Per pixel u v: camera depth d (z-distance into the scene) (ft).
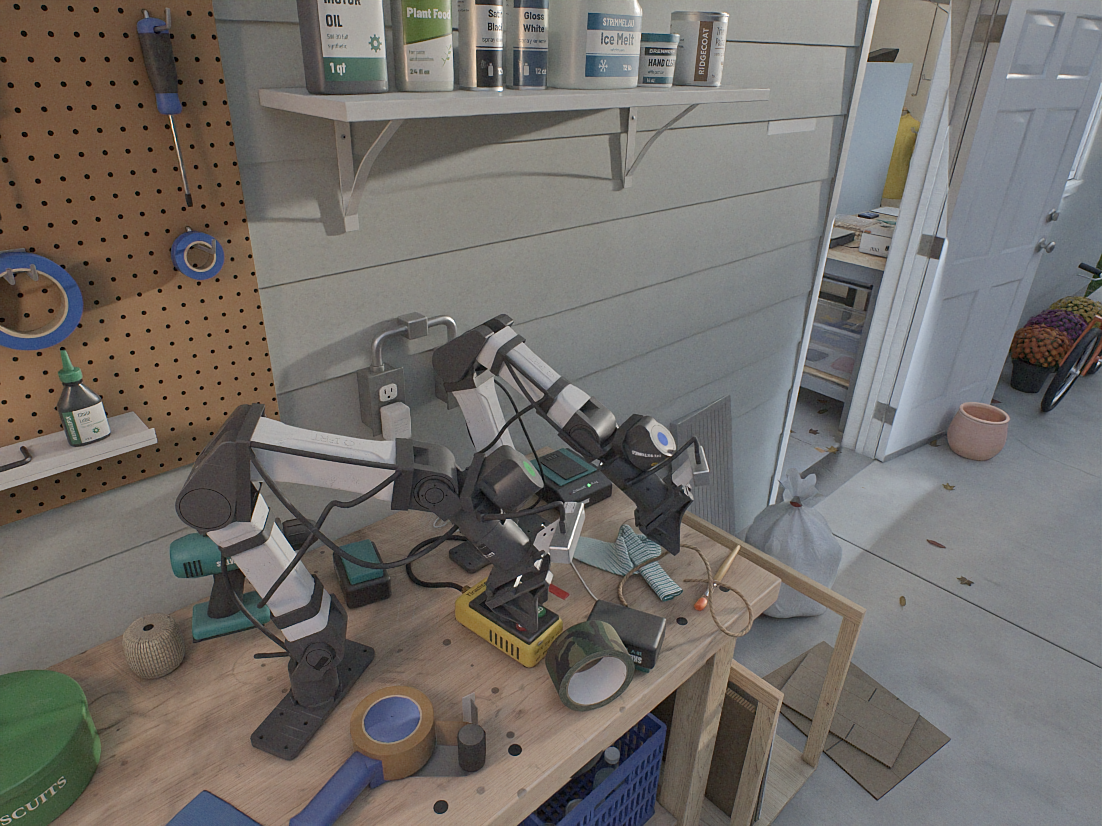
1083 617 8.191
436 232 4.112
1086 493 10.538
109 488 3.283
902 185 18.835
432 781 2.972
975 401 12.111
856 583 8.612
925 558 9.075
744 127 5.814
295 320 3.718
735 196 6.080
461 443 4.879
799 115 6.277
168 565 3.718
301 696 3.182
